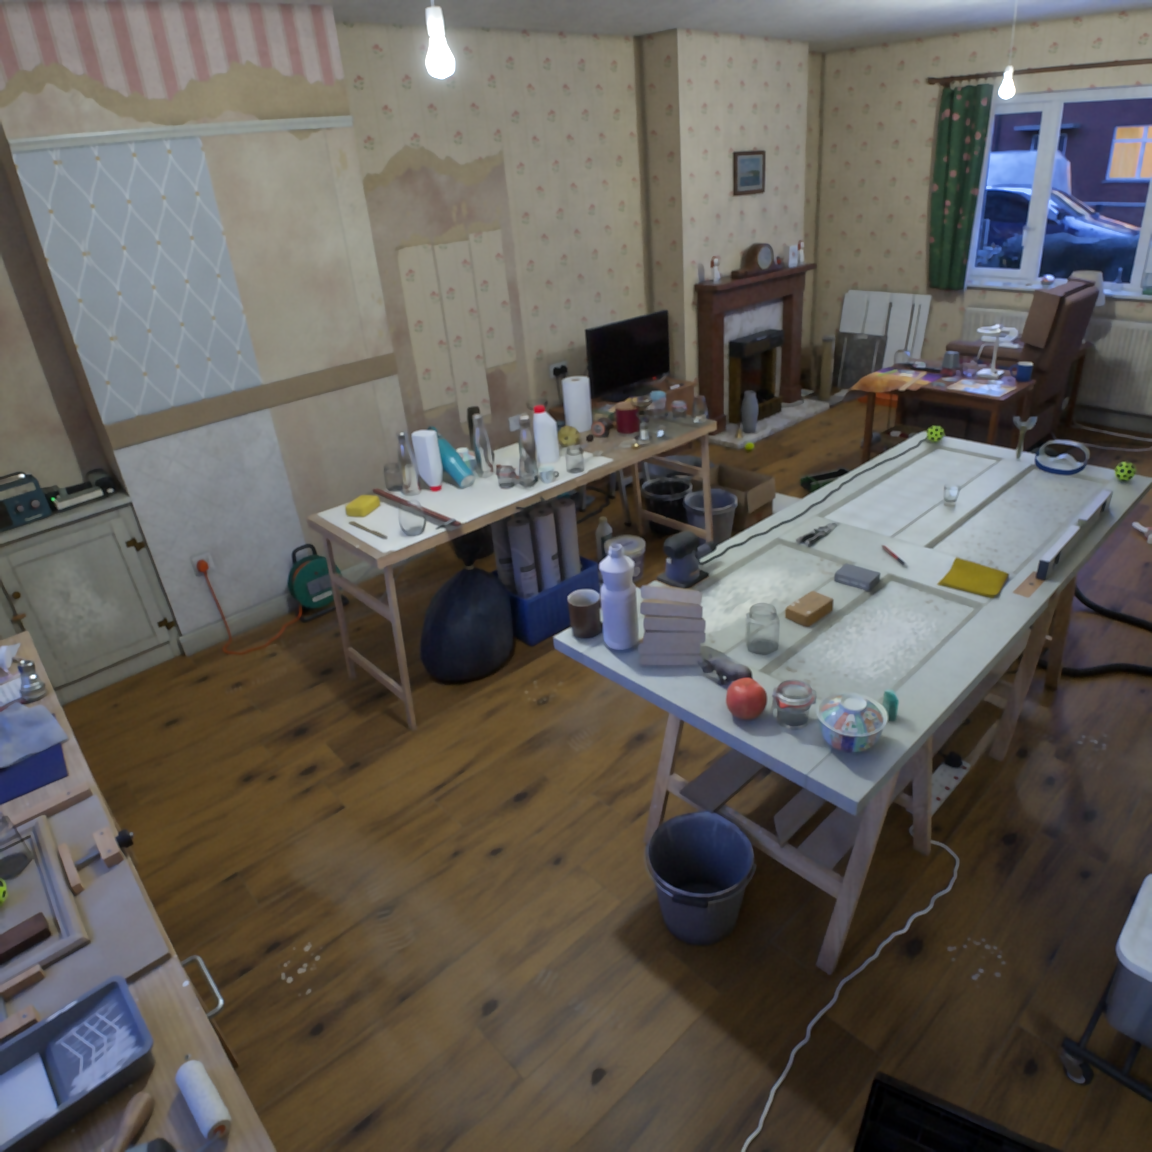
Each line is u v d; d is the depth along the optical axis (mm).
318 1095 1690
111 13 2534
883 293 6025
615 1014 1820
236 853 2373
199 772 2732
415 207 3865
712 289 4928
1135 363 4824
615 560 1693
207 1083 881
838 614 1859
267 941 2074
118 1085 892
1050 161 4948
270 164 3067
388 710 2981
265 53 2915
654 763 2598
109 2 2518
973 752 2505
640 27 4175
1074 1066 1540
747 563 2146
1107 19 4298
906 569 2021
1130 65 4309
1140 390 4862
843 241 6134
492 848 2321
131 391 2982
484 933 2054
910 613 1850
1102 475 2469
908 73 5264
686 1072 1681
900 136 5482
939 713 1500
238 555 3497
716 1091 1638
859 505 2430
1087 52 4443
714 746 2648
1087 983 1761
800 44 5012
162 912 2182
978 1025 1706
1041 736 2539
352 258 3431
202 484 3288
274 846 2389
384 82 3552
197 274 3013
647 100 4610
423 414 4282
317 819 2483
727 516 3876
